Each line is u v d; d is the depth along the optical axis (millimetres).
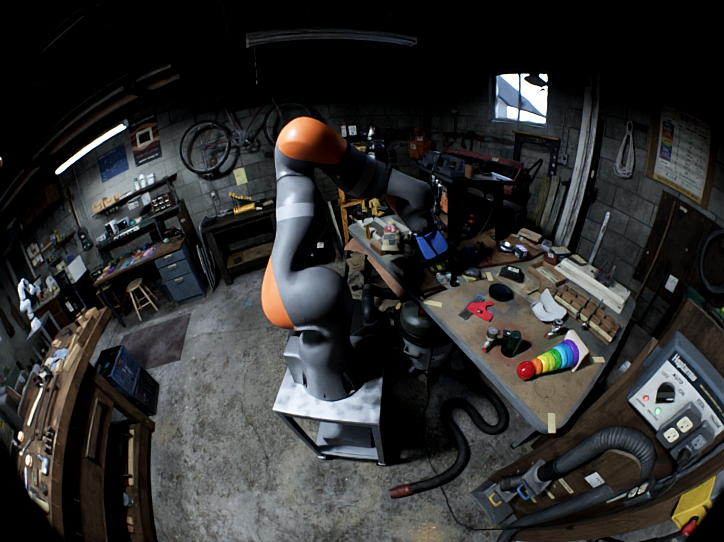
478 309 830
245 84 1982
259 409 1410
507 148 2261
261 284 2670
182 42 854
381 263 1171
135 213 2031
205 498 813
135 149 1664
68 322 1468
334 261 2985
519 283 946
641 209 1113
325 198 3237
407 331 1375
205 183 2383
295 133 493
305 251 587
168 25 550
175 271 2163
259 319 2178
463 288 949
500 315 804
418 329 1320
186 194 2318
